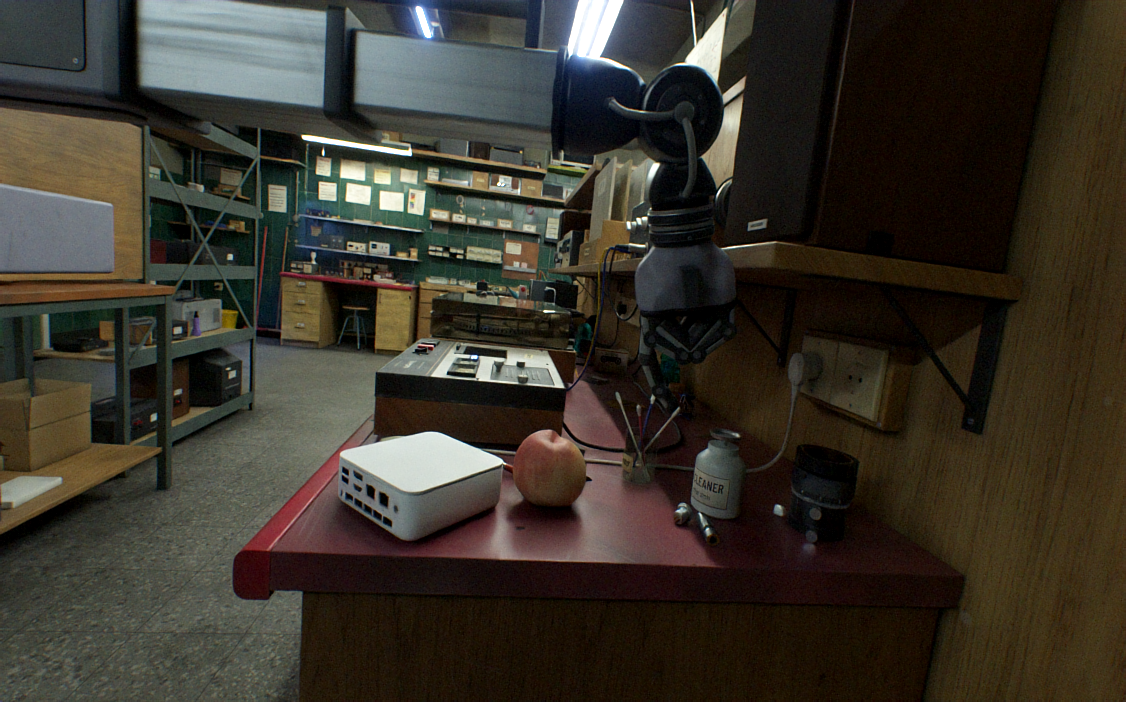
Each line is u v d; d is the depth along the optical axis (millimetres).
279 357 5197
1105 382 412
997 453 496
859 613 518
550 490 526
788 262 448
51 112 470
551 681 480
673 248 433
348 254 6425
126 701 1223
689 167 395
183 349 2659
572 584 458
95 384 3601
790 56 510
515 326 1238
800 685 520
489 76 396
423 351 858
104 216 665
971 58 457
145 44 392
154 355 2441
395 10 4259
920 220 472
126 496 2154
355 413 3663
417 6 418
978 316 528
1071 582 425
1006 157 475
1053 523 442
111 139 1908
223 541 1917
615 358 1466
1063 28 468
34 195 562
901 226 470
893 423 614
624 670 489
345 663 449
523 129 403
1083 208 439
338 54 387
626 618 481
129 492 2189
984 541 502
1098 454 413
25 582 1577
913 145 461
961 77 458
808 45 479
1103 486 408
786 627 508
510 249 6679
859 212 463
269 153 5896
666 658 494
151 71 395
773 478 739
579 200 2453
